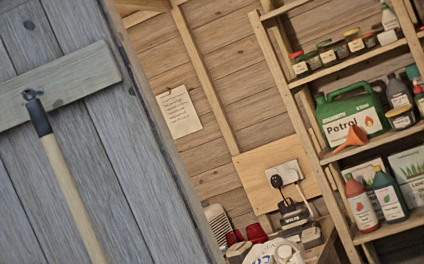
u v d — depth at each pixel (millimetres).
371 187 3204
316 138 3314
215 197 3557
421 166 3134
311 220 3225
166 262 1632
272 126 3414
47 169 1640
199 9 3406
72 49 1598
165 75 3512
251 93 3412
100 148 1618
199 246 1618
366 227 3092
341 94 3155
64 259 1662
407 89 3098
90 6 1581
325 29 3265
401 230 3009
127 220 1631
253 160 3408
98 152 1620
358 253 3099
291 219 3136
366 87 3109
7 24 1610
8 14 1606
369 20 3206
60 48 1603
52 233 1658
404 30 2859
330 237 3056
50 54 1606
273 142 3366
